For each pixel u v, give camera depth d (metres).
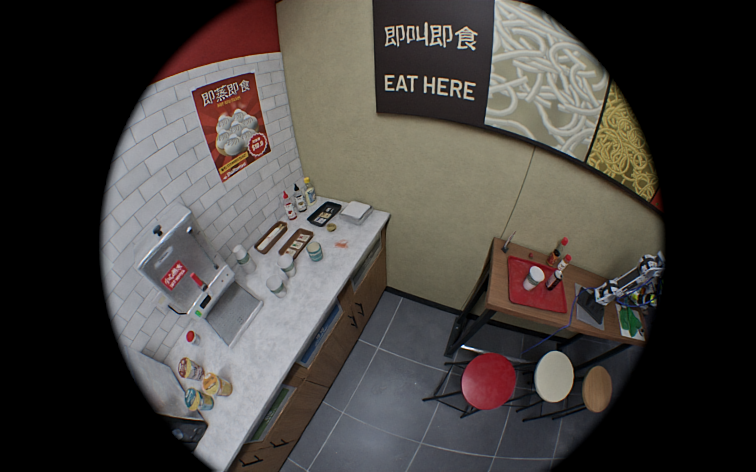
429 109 0.694
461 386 0.752
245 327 0.703
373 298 1.537
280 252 1.000
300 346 0.684
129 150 0.271
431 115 0.709
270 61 0.662
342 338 1.162
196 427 0.310
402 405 1.168
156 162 0.401
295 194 1.204
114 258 0.293
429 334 1.571
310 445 0.906
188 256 0.486
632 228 0.488
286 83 0.828
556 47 0.280
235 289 0.843
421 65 0.566
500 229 0.958
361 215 1.131
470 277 1.295
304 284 0.886
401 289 1.753
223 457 0.294
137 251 0.341
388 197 1.147
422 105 0.692
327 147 1.067
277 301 0.819
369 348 1.505
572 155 0.513
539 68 0.373
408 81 0.636
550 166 0.621
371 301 1.510
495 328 1.543
